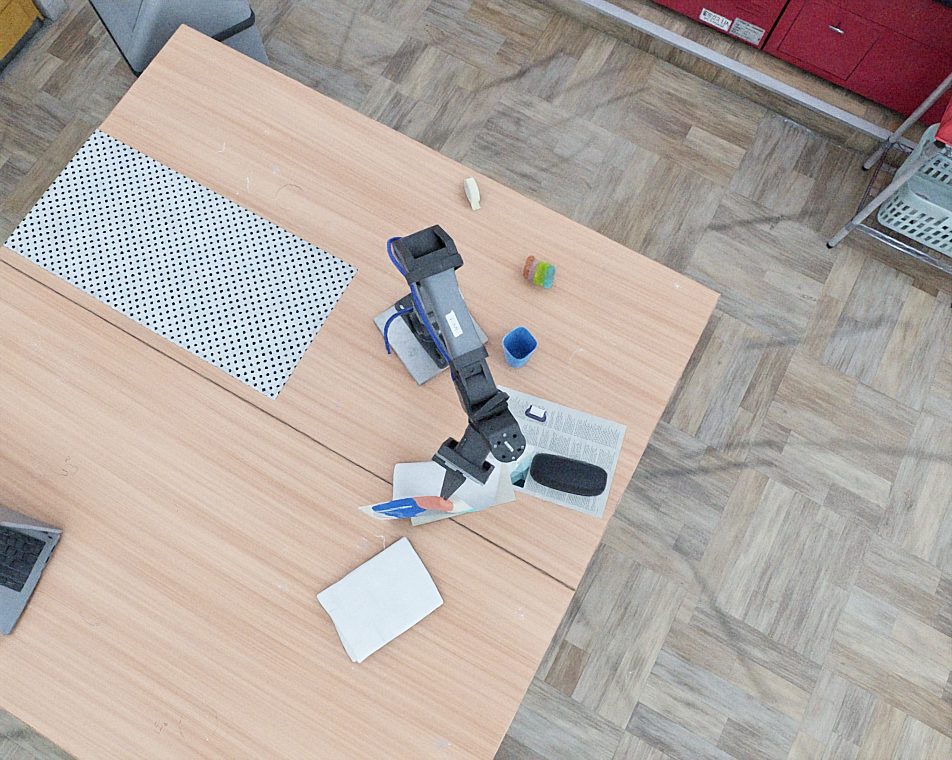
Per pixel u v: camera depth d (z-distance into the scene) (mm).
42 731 1361
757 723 2097
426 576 1426
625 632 2162
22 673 1388
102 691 1381
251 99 1746
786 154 2618
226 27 1981
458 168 1700
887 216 2352
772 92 2595
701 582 2204
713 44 2625
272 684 1388
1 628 1397
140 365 1559
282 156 1704
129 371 1555
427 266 1120
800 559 2226
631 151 2614
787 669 2138
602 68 2711
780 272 2490
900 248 2356
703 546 2233
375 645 1390
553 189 2568
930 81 2369
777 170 2600
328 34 2739
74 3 2765
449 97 2668
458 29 2752
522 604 1433
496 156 2602
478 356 1156
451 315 1148
